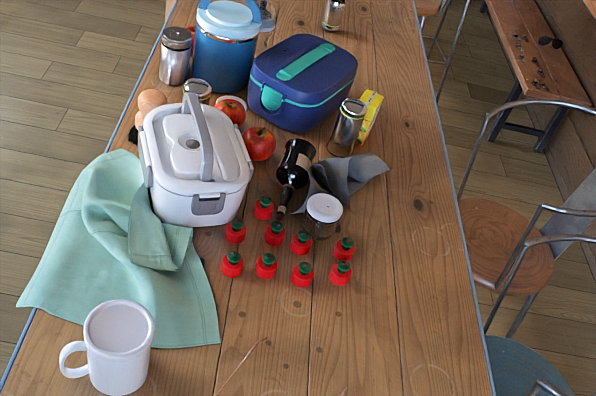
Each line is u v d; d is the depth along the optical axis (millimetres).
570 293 2602
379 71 1527
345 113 1166
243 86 1332
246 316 909
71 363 796
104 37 3308
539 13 3699
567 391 1285
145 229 953
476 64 3997
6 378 763
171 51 1241
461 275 1064
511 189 3062
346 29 1658
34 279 901
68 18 3377
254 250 1008
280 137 1244
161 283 885
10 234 2217
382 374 883
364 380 870
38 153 2553
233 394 813
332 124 1315
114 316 747
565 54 3349
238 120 1192
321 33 1611
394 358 908
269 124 1269
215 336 870
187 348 849
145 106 1082
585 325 2482
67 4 3486
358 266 1029
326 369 870
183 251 952
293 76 1210
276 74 1208
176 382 808
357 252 1052
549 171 3255
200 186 935
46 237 2243
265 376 843
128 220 959
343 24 1676
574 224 1561
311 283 982
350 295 979
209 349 855
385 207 1153
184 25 1495
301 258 1016
